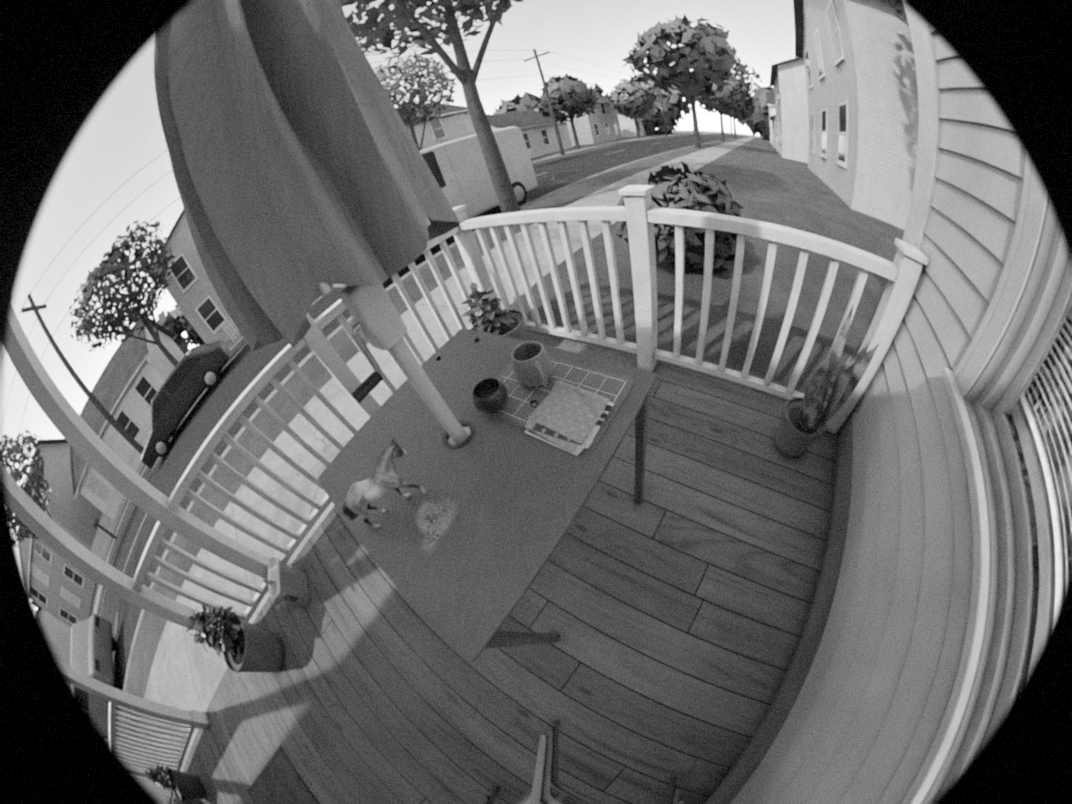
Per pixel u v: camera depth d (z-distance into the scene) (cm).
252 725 62.4
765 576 89.9
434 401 62.9
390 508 64.5
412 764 64.3
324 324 121.7
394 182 26.2
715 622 85.9
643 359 166.3
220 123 8.9
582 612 101.6
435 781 59.0
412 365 55.4
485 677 90.6
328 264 25.9
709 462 127.4
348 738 70.3
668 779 50.2
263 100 10.2
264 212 19.0
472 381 86.0
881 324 67.6
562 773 60.1
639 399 68.0
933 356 41.4
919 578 28.6
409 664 96.6
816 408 90.4
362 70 17.5
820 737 26.3
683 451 134.5
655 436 143.4
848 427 102.2
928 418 42.4
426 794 53.9
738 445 128.3
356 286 40.5
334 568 133.1
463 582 50.5
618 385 71.9
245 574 137.9
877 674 24.7
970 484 19.2
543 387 77.3
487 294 169.5
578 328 212.6
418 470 69.9
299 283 25.5
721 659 76.3
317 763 56.5
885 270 55.2
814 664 51.7
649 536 114.5
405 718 79.6
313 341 119.0
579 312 171.3
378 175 24.8
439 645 101.5
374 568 129.8
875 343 73.8
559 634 97.8
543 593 109.6
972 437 21.7
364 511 55.7
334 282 27.5
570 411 69.1
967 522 18.8
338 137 20.0
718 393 149.6
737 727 56.7
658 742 62.0
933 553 26.9
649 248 115.1
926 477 38.4
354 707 82.1
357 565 132.3
